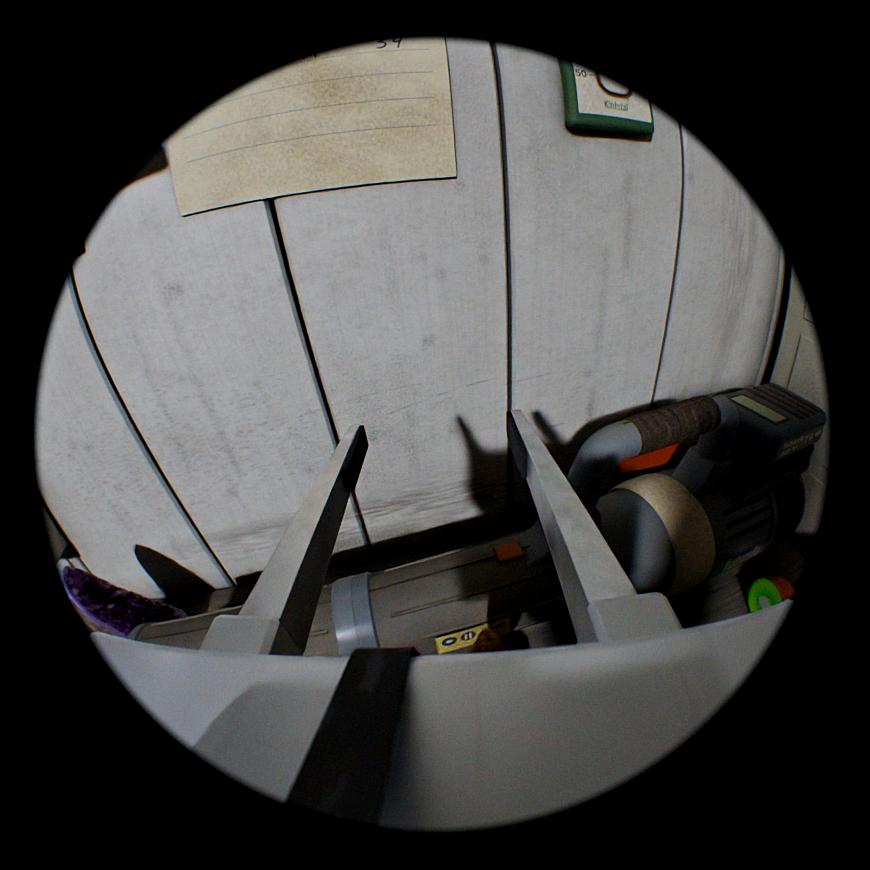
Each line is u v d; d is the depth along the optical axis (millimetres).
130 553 364
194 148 203
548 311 319
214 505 354
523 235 282
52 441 281
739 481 284
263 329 280
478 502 423
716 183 280
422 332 307
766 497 288
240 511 364
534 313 318
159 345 267
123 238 222
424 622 259
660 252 309
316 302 278
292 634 77
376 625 256
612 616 62
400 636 256
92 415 281
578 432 398
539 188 265
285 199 237
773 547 357
